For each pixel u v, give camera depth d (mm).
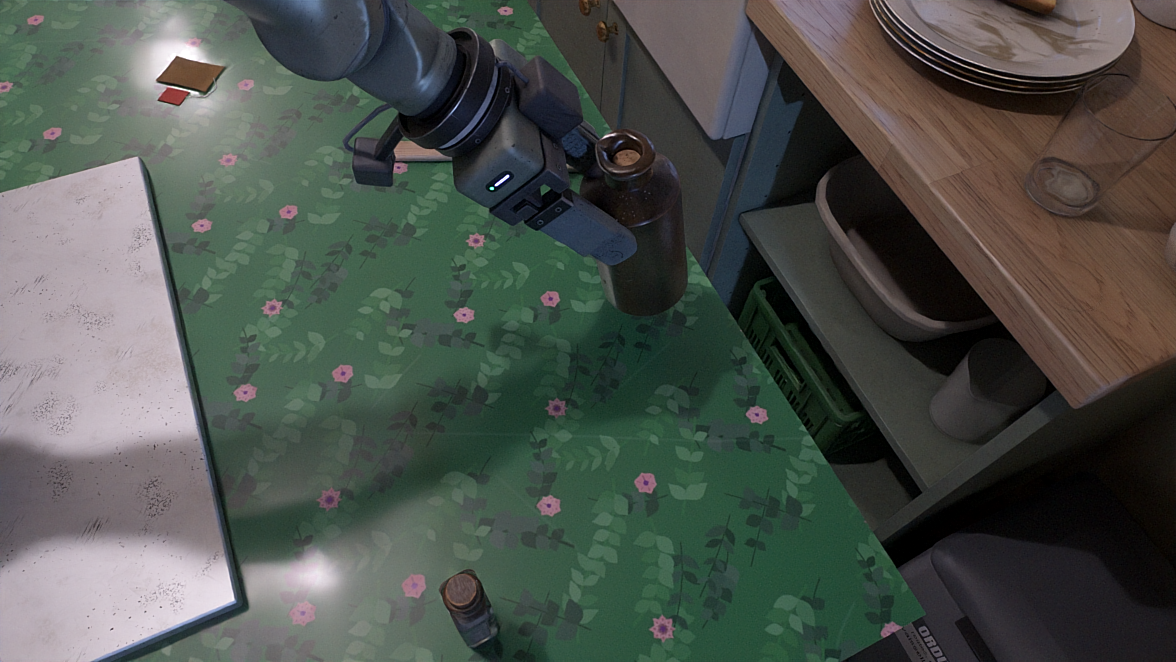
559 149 443
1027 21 719
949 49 665
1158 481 1242
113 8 823
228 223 680
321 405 592
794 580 540
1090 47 687
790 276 1057
